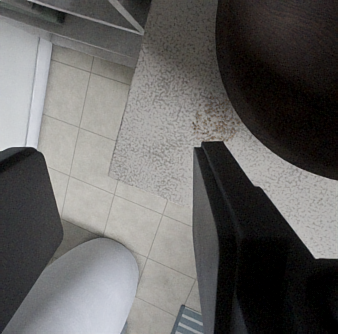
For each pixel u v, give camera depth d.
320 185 0.261
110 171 0.324
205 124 0.278
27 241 0.055
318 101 0.227
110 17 0.376
